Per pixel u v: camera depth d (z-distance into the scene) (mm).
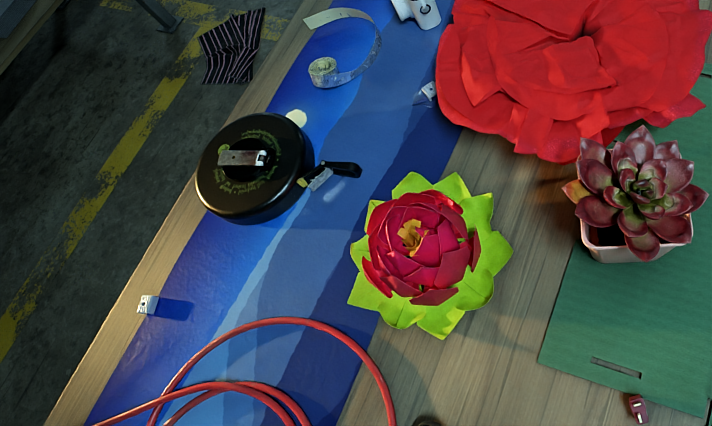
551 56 385
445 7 492
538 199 397
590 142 315
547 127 363
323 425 346
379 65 473
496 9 412
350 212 412
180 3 1816
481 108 382
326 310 380
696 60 365
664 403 324
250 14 1727
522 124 370
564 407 333
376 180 421
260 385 357
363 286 381
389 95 456
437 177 415
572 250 374
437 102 446
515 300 367
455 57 402
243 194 402
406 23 490
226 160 410
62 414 371
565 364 341
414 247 352
